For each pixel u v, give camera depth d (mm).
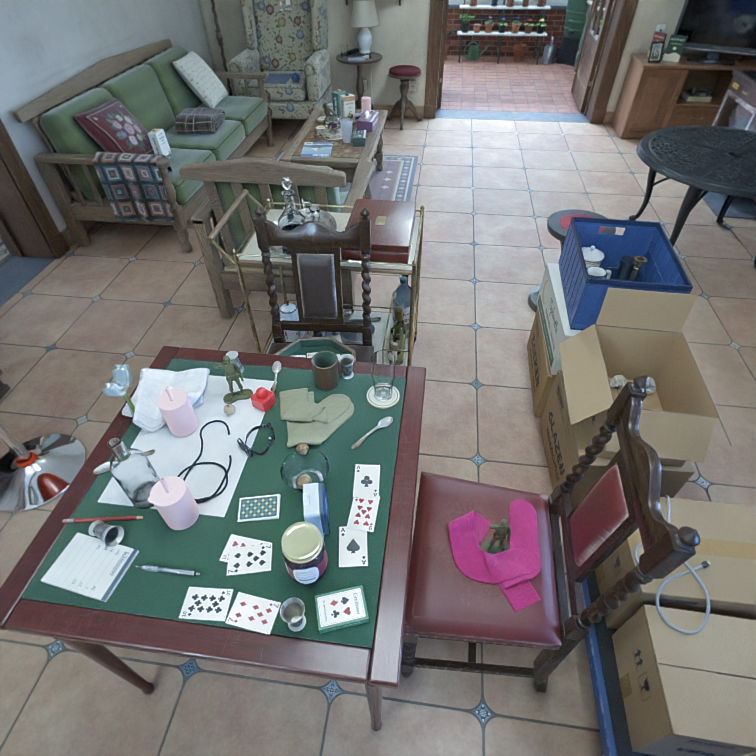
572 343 1765
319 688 1451
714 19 4097
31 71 2897
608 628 1404
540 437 2112
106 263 3157
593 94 4944
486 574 1212
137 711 1413
